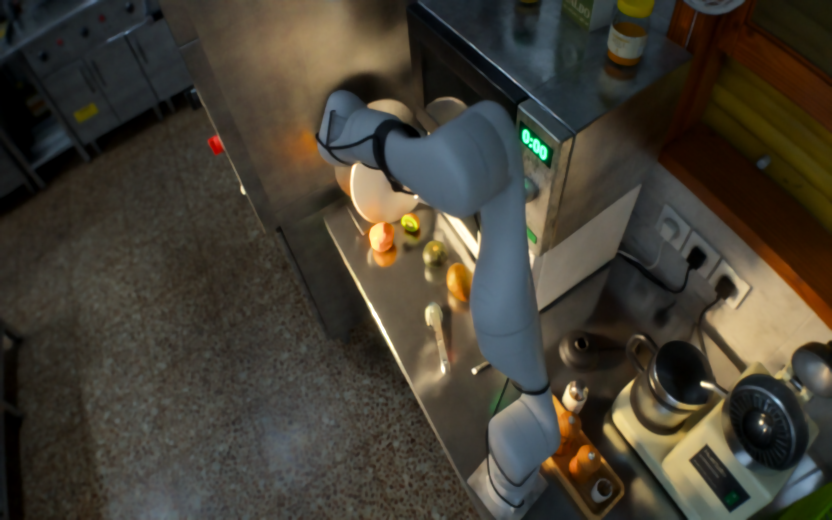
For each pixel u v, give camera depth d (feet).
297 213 4.593
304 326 7.082
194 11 2.962
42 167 10.134
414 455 5.898
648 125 2.738
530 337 1.909
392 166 1.845
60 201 9.368
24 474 6.184
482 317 1.891
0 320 7.044
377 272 4.199
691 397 2.978
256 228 8.260
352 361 6.686
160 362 7.007
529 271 1.825
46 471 6.194
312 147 4.205
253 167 3.989
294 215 4.587
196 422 6.429
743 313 3.258
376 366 6.604
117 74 9.044
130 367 7.012
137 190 9.203
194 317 7.387
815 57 2.507
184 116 10.355
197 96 3.660
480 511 3.072
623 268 3.942
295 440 6.161
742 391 2.511
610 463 3.131
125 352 7.168
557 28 2.804
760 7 2.710
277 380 6.653
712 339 3.668
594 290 3.862
